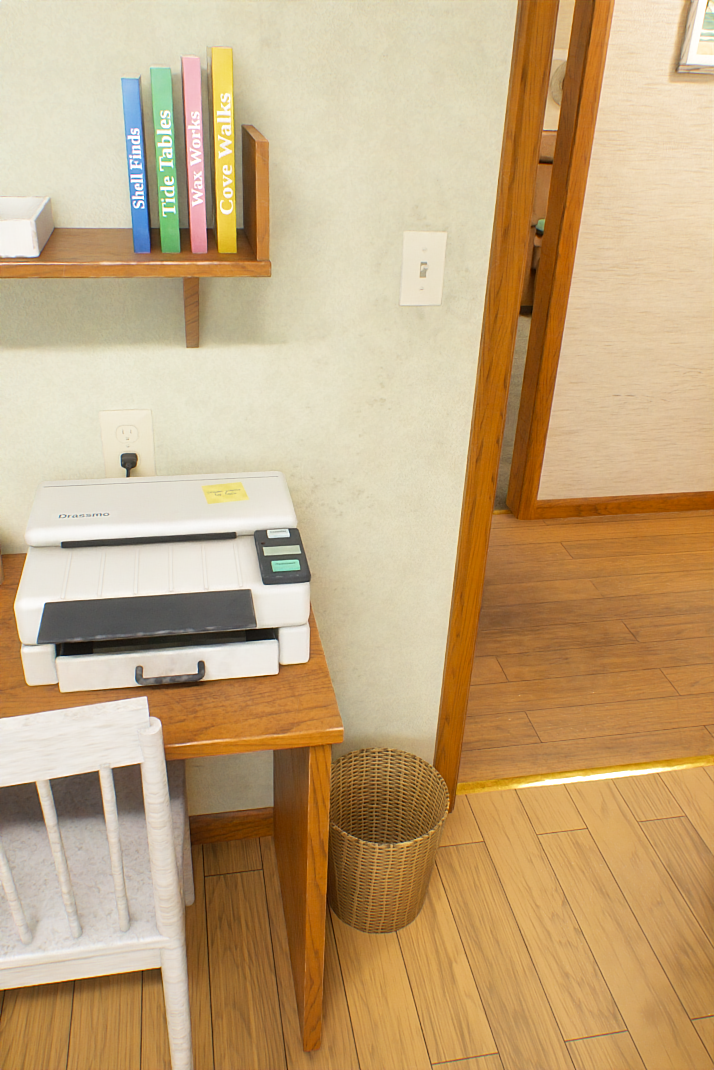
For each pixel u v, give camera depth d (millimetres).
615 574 2915
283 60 1204
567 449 3130
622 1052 1516
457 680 1788
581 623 2656
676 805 2024
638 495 3278
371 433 1499
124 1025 1524
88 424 1399
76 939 1161
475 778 2075
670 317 2957
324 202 1304
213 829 1859
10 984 1172
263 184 1069
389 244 1351
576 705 2321
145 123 1210
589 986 1622
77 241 1171
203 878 1798
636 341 2976
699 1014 1582
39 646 1144
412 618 1704
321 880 1297
